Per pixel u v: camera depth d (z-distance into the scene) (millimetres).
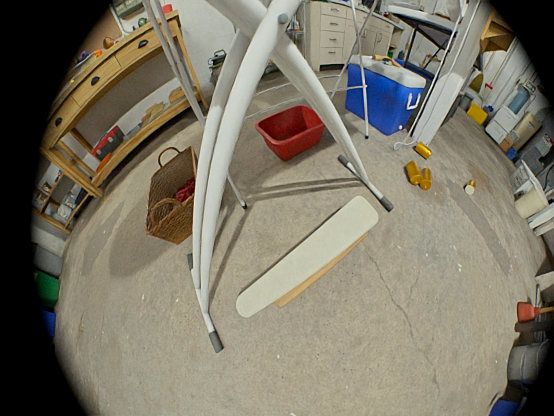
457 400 205
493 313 308
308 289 445
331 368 339
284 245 510
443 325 347
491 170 771
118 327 326
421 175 606
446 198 592
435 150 788
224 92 141
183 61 912
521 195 555
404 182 632
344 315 406
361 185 620
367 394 291
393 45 1712
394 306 403
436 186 628
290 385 319
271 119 691
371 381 309
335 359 350
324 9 889
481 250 449
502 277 365
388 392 284
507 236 461
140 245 516
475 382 211
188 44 815
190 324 385
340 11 949
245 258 492
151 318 374
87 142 552
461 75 337
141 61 519
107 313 340
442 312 368
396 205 572
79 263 437
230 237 528
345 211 420
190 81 1124
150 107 958
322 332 387
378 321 389
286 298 420
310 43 1322
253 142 786
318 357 355
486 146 1020
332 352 360
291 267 356
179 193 583
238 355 355
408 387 279
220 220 562
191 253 476
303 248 376
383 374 313
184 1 464
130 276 442
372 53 1620
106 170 710
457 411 184
